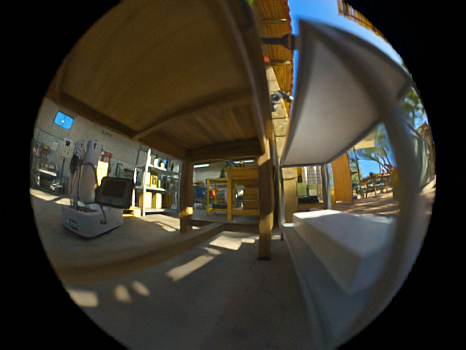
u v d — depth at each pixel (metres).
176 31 0.111
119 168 3.227
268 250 0.638
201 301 0.267
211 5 0.066
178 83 0.255
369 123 0.297
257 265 0.552
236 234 1.203
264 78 0.343
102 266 0.105
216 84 0.274
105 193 0.484
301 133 0.506
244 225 0.730
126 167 4.002
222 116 0.576
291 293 0.280
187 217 0.861
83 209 0.433
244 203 1.769
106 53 0.076
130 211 1.718
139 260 0.208
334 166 3.203
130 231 0.849
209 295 0.307
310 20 0.061
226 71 0.233
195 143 0.874
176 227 1.346
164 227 1.263
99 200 0.442
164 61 0.178
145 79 0.212
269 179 0.724
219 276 0.450
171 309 0.194
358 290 0.072
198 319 0.177
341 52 0.052
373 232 0.155
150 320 0.111
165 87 0.259
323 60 0.151
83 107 0.196
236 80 0.262
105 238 0.509
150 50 0.136
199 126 0.657
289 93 2.497
